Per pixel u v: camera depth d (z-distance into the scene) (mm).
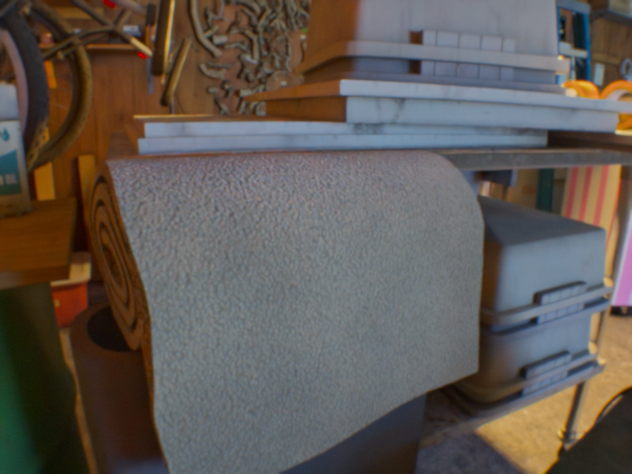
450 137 715
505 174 798
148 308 289
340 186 402
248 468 346
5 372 496
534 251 903
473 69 690
